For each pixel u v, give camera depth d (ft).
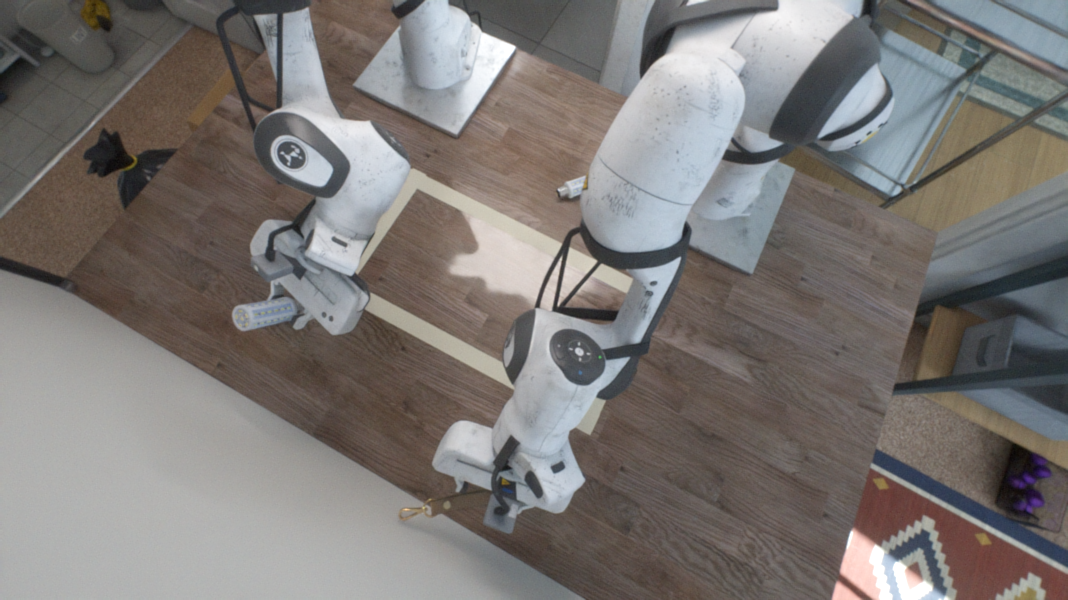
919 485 4.949
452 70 3.325
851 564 4.719
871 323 2.989
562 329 1.623
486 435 1.952
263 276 1.831
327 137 1.742
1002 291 4.231
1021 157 6.184
